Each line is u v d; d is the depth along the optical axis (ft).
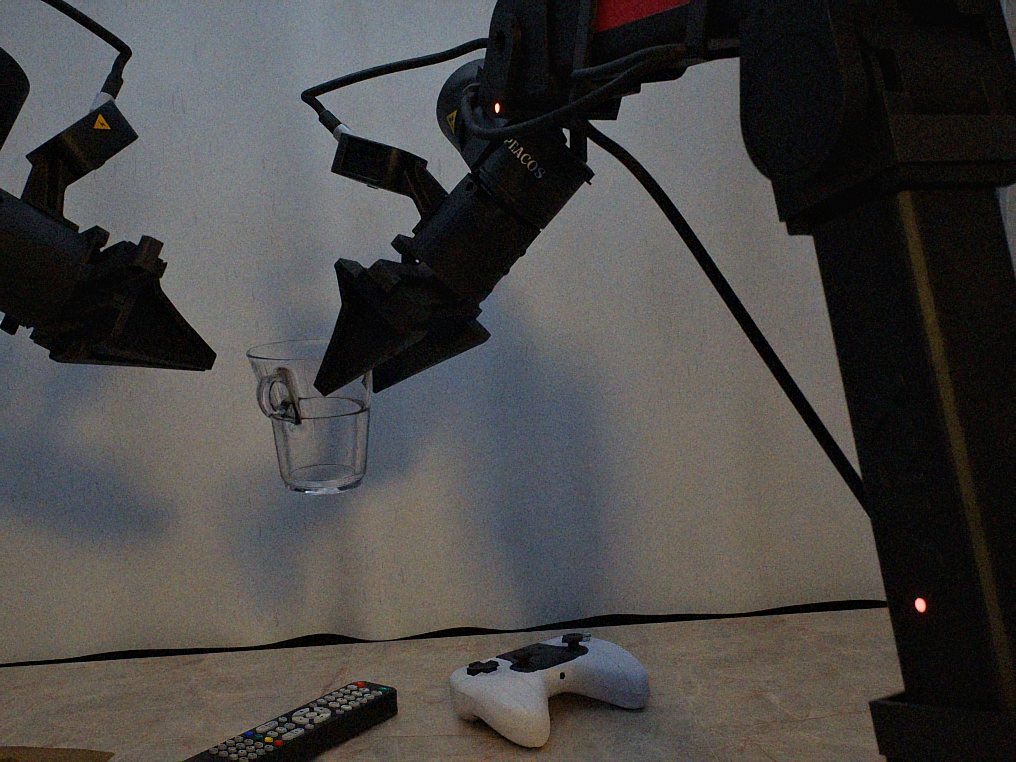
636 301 3.648
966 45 1.311
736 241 3.658
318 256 3.548
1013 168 1.291
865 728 2.755
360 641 4.102
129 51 2.148
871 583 3.792
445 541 3.709
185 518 3.619
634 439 3.706
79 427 3.605
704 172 3.625
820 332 3.712
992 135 1.279
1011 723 1.127
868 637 3.422
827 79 1.240
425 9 3.531
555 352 3.697
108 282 1.936
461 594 3.728
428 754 2.739
